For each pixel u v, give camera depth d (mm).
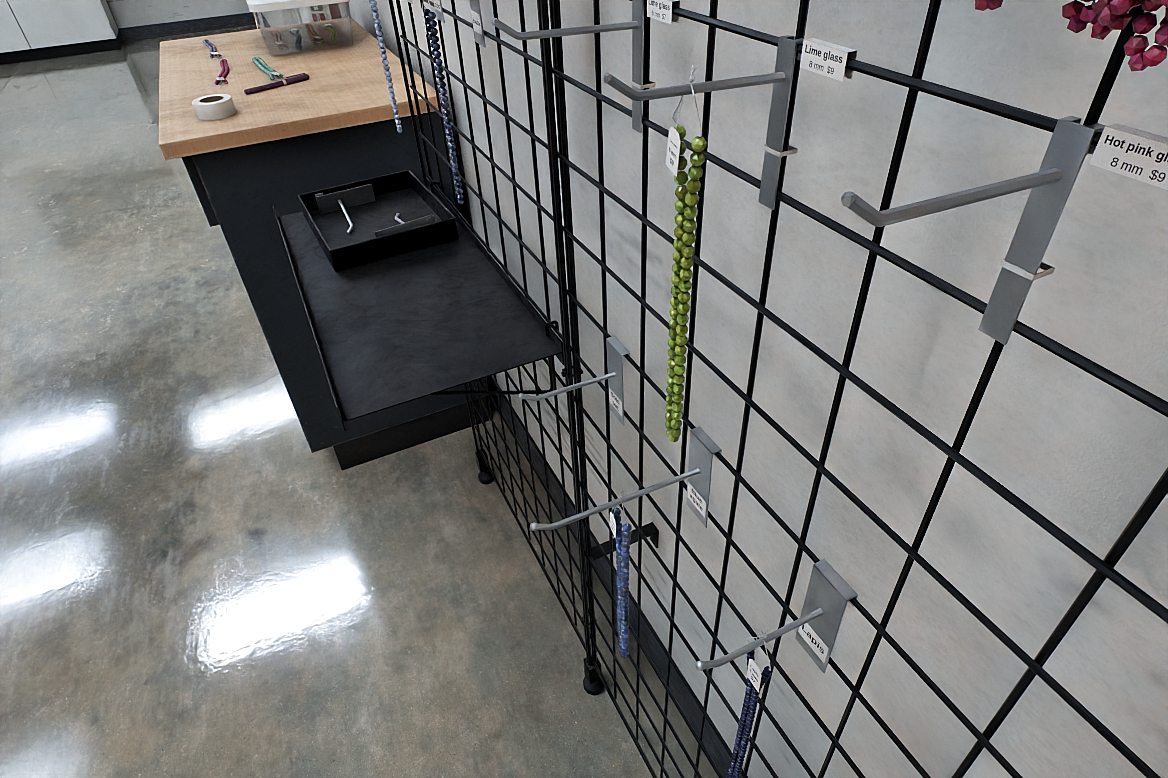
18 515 1676
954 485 496
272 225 1342
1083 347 380
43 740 1245
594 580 1466
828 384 589
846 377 379
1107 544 403
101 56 5511
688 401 577
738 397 731
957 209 425
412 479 1719
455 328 859
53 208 3145
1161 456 361
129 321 2355
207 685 1315
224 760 1205
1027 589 465
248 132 1218
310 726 1246
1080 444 399
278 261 1386
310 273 985
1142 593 265
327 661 1344
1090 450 395
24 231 2961
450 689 1290
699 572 974
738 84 338
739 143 598
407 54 1101
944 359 469
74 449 1855
